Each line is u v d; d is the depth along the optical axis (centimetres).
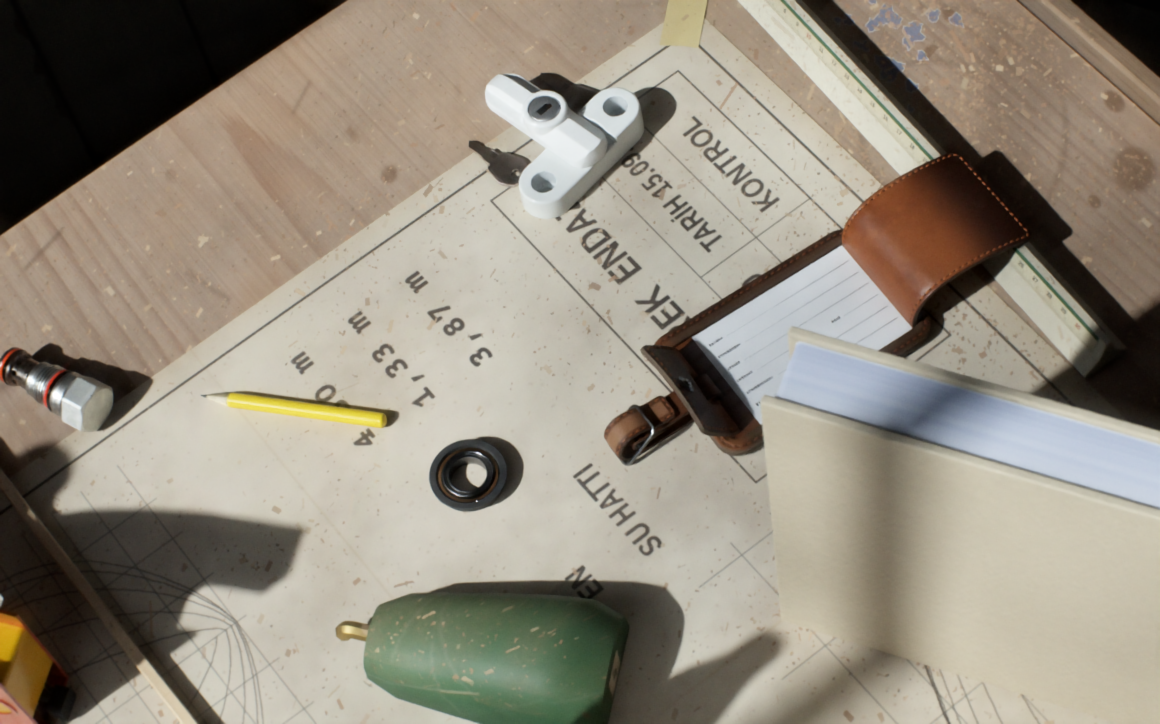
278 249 112.5
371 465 106.4
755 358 106.3
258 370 109.4
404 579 103.6
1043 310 105.7
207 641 103.1
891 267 105.7
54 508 107.0
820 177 111.2
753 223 110.4
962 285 107.7
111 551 105.7
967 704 98.1
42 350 111.2
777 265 108.3
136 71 203.1
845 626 98.6
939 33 114.5
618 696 99.9
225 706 101.5
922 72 113.5
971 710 97.9
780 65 114.6
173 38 203.1
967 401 82.4
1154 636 87.9
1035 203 109.4
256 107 116.7
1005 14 114.7
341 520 105.2
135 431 108.5
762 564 102.1
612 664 98.2
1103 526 81.4
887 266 105.8
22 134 199.2
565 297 109.5
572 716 97.0
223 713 101.4
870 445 82.7
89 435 108.7
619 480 104.8
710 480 104.3
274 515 105.7
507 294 109.9
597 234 111.0
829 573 94.2
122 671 102.8
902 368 83.3
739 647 100.4
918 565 90.3
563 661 96.8
